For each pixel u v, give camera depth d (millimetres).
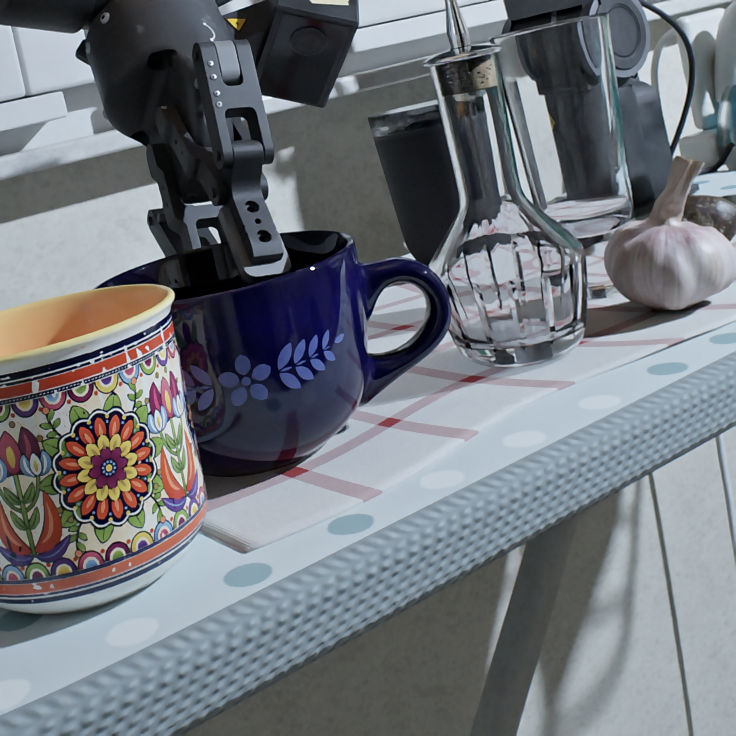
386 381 435
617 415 397
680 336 460
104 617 327
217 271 489
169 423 339
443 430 416
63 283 743
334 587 326
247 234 466
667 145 788
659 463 399
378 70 827
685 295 483
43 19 565
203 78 485
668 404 404
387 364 436
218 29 549
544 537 583
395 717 848
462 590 889
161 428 335
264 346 387
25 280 731
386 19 896
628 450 389
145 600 332
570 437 386
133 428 327
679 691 1002
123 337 328
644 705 979
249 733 785
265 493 393
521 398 432
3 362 314
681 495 1024
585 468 379
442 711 870
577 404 415
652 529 1001
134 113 554
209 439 396
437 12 965
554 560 578
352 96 874
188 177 521
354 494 374
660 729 986
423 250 695
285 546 348
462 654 884
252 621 313
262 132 479
